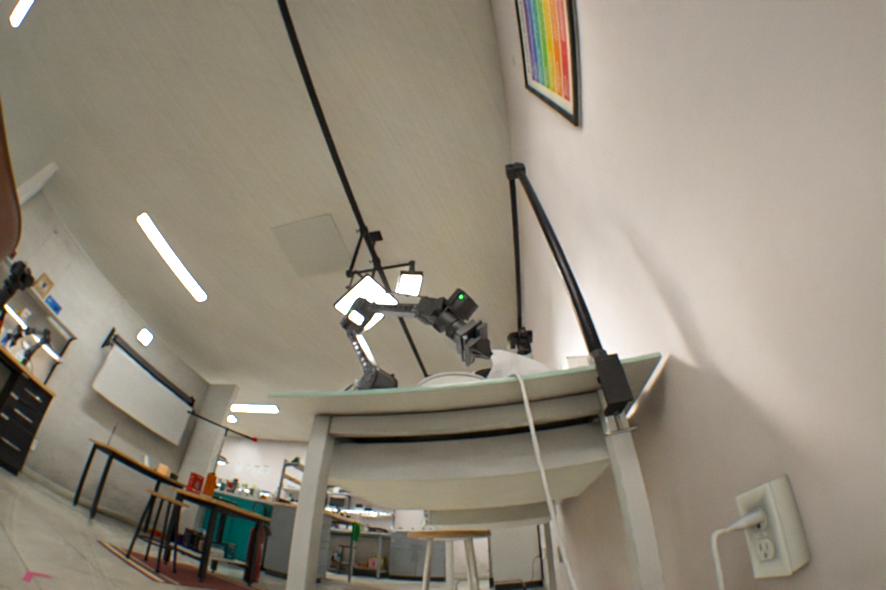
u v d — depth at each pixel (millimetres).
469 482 598
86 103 1461
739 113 237
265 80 1716
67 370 1958
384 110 1943
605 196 712
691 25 249
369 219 2556
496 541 3018
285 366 4146
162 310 3363
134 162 1968
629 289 661
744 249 287
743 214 278
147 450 2780
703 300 388
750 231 271
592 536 988
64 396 1850
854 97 89
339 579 3145
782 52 143
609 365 517
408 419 620
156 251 2687
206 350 3965
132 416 2584
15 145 1396
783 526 162
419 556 4131
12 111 1128
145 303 3271
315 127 1997
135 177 2071
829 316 165
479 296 3180
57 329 1908
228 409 3872
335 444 665
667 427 507
